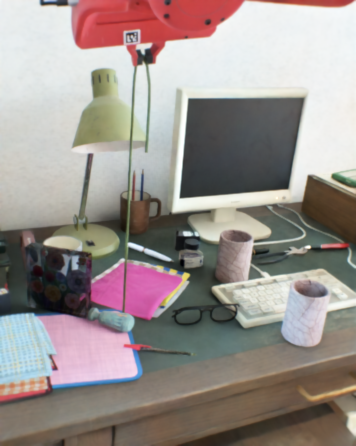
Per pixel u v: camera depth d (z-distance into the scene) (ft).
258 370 3.072
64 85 4.280
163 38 2.431
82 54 4.242
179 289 3.787
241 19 4.677
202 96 4.141
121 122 3.285
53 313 3.408
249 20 4.711
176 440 3.069
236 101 4.293
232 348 3.240
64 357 3.021
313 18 4.966
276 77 5.054
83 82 4.333
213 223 4.833
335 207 4.964
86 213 4.805
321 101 5.378
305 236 4.861
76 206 4.738
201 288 3.863
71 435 2.623
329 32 5.097
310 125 5.441
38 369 2.838
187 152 4.295
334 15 5.045
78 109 4.403
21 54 4.058
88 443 2.798
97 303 3.574
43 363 2.879
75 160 4.566
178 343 3.243
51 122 4.355
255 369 3.078
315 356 3.236
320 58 5.171
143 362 3.053
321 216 5.159
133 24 2.326
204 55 4.669
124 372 2.946
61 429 2.582
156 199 4.664
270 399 3.271
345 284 4.092
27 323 3.167
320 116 5.448
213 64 4.737
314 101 5.343
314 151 5.596
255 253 4.394
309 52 5.094
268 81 5.035
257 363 3.129
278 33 4.879
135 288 3.681
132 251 4.311
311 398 3.234
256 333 3.404
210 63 4.722
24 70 4.112
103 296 3.613
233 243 3.787
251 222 4.925
